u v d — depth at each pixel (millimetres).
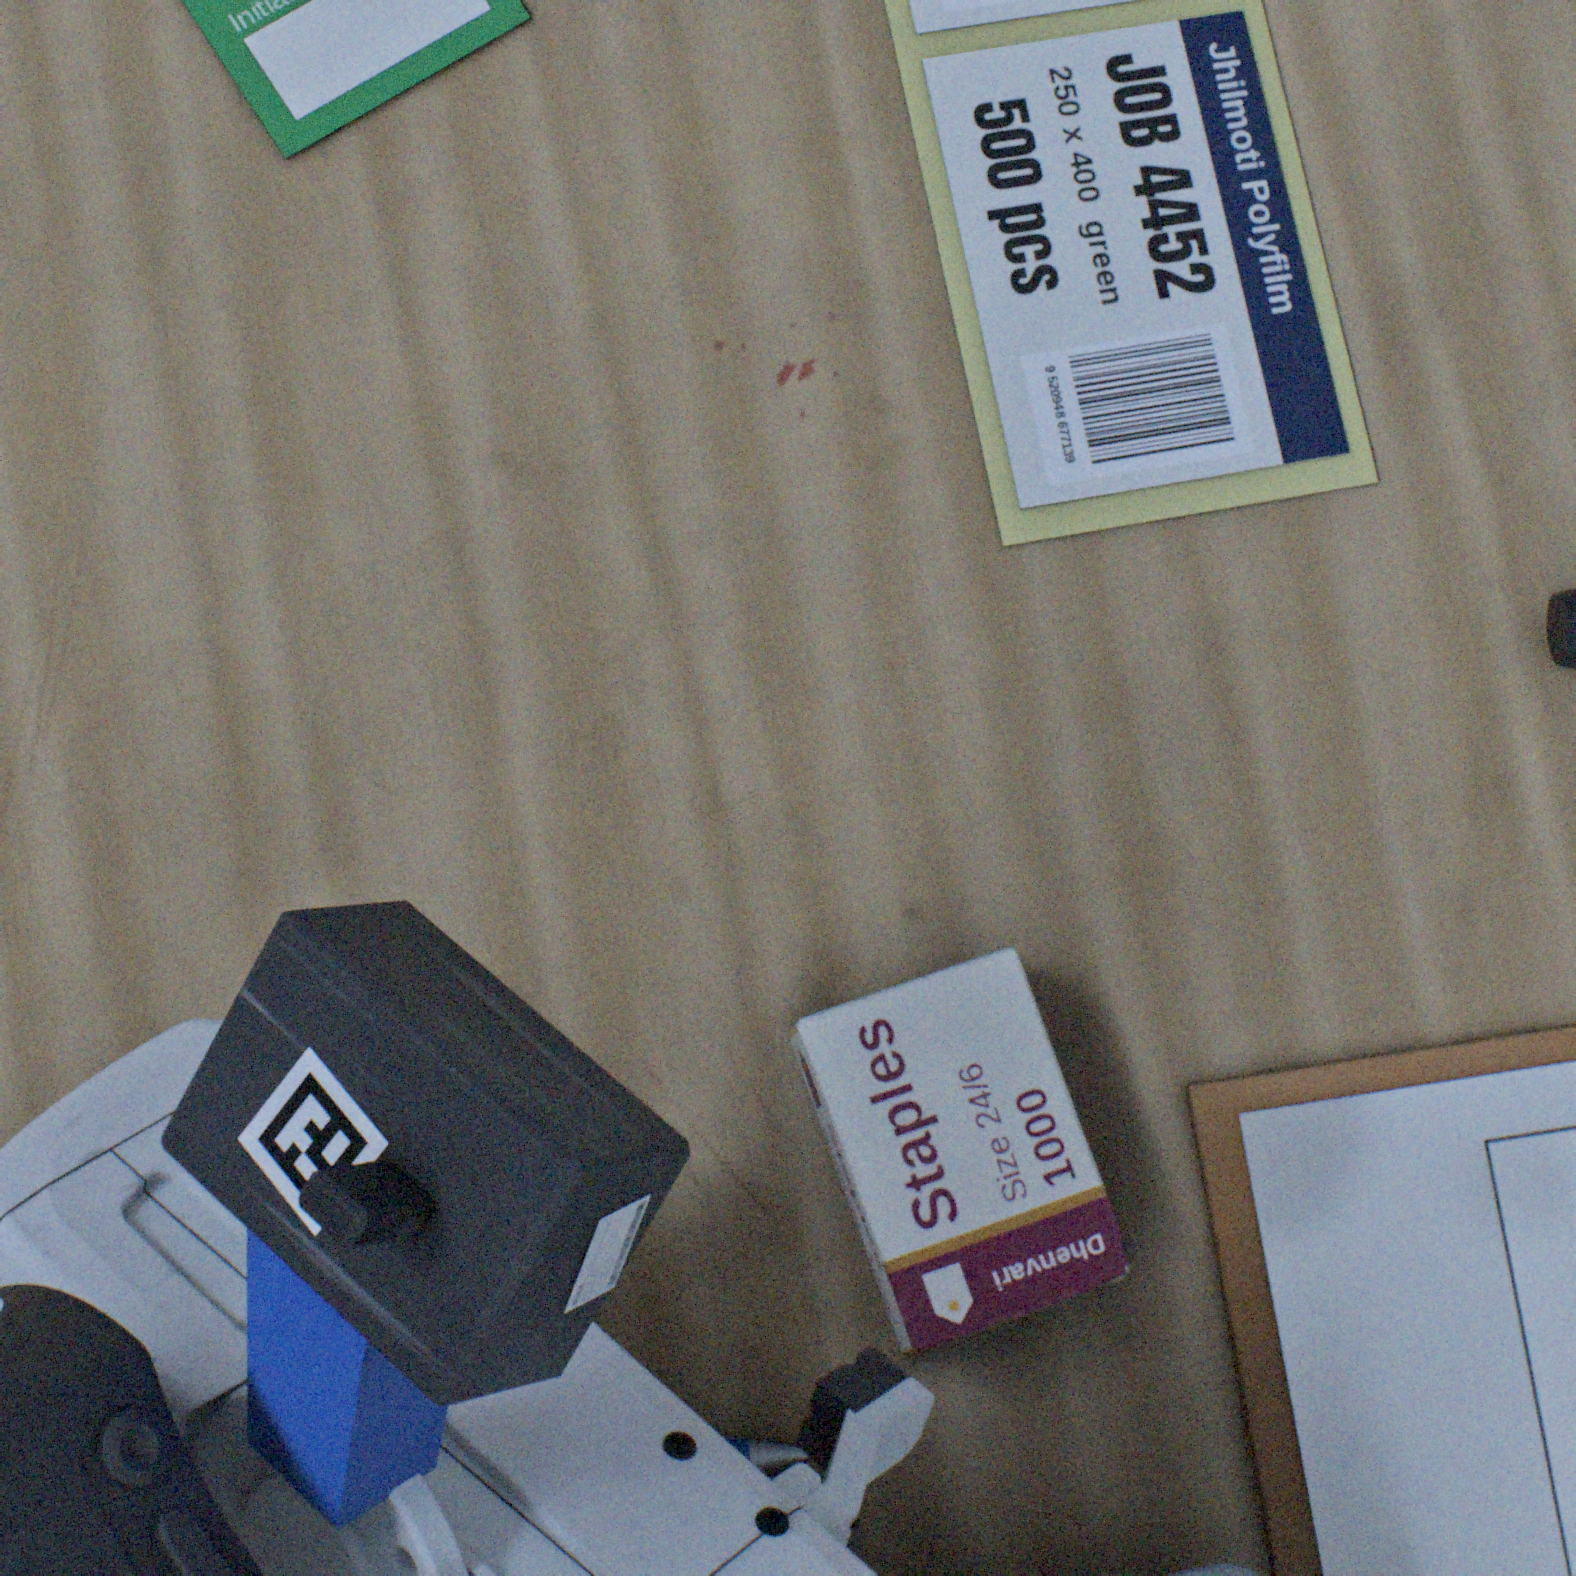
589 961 811
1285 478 848
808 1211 800
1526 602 845
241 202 852
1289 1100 809
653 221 857
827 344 852
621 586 834
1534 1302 799
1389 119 874
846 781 825
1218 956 820
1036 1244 781
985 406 849
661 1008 810
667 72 867
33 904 808
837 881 819
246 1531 687
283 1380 643
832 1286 796
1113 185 863
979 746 829
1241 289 858
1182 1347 797
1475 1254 801
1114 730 832
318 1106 616
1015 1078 790
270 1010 623
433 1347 602
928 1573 781
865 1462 711
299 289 848
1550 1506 788
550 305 850
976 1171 784
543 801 820
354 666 826
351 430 840
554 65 866
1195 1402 794
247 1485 687
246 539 832
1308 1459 788
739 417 846
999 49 871
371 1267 609
